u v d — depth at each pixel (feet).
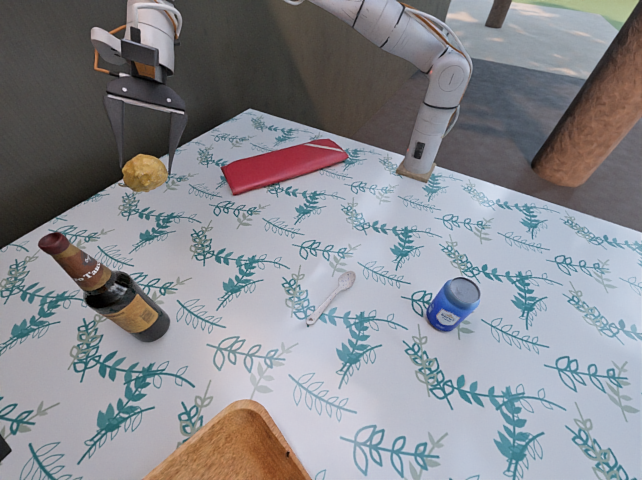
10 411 1.382
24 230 2.464
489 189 2.784
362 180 2.814
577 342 1.731
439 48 2.167
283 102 5.224
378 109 10.906
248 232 2.284
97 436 1.332
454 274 2.062
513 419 1.438
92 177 2.810
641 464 1.312
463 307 1.485
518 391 1.531
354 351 1.659
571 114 7.054
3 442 1.280
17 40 1.975
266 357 1.619
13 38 1.953
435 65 2.131
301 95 5.674
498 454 1.336
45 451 1.281
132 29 1.166
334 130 7.874
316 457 1.312
